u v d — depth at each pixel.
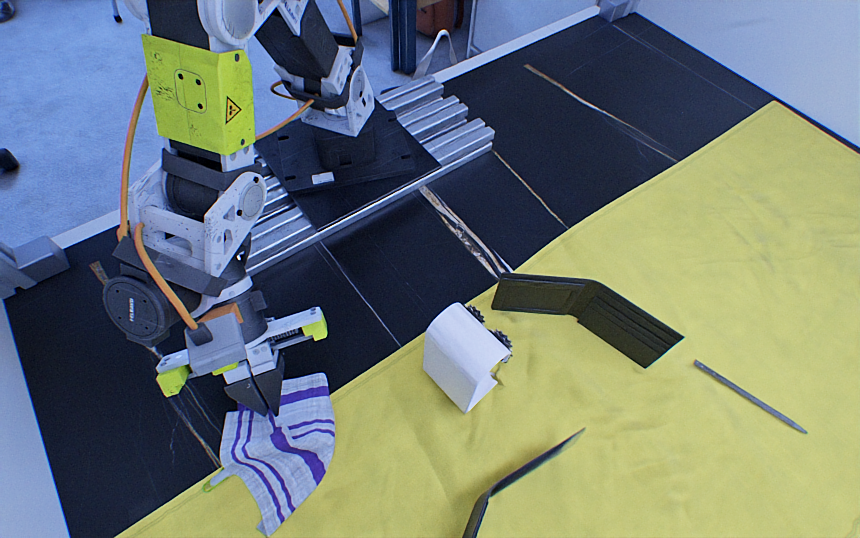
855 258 0.655
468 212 0.674
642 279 0.622
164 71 0.339
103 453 0.482
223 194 0.372
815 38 0.758
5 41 2.267
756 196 0.712
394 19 2.038
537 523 0.462
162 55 0.333
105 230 0.632
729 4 0.835
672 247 0.653
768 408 0.527
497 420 0.515
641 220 0.677
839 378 0.557
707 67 0.888
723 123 0.802
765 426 0.523
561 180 0.715
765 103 0.836
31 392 0.513
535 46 0.903
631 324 0.518
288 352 0.549
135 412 0.506
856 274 0.640
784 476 0.494
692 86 0.854
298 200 0.615
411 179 0.642
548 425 0.514
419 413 0.516
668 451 0.502
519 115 0.793
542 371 0.543
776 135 0.789
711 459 0.502
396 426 0.507
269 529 0.441
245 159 0.393
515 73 0.855
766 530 0.467
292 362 0.543
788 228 0.680
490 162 0.730
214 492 0.466
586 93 0.831
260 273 0.605
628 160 0.744
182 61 0.330
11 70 2.152
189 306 0.385
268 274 0.605
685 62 0.894
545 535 0.457
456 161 0.706
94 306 0.571
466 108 0.737
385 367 0.543
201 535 0.446
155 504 0.459
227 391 0.452
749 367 0.555
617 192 0.706
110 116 2.013
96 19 2.395
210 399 0.516
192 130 0.359
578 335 0.575
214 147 0.362
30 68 2.165
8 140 1.914
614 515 0.469
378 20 2.490
